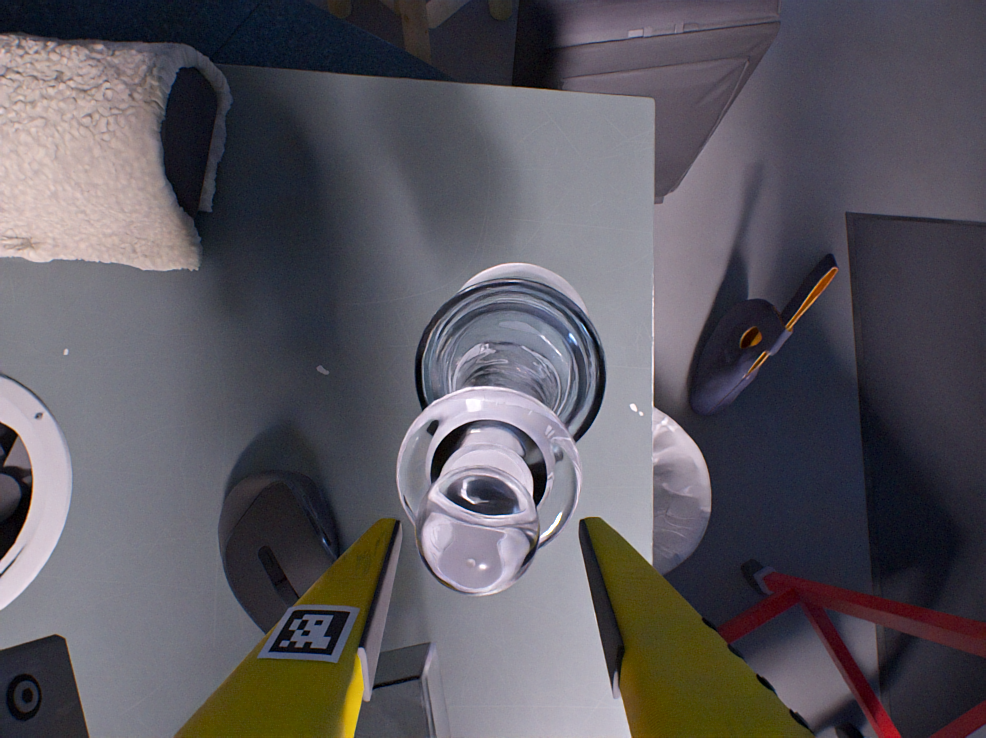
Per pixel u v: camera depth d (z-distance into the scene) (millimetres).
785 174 1374
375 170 462
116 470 407
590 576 114
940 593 1172
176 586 392
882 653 1148
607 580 106
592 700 383
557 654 388
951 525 1202
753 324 1076
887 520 1201
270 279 440
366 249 447
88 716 373
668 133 1021
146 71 377
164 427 414
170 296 435
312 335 431
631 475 415
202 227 448
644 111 480
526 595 396
